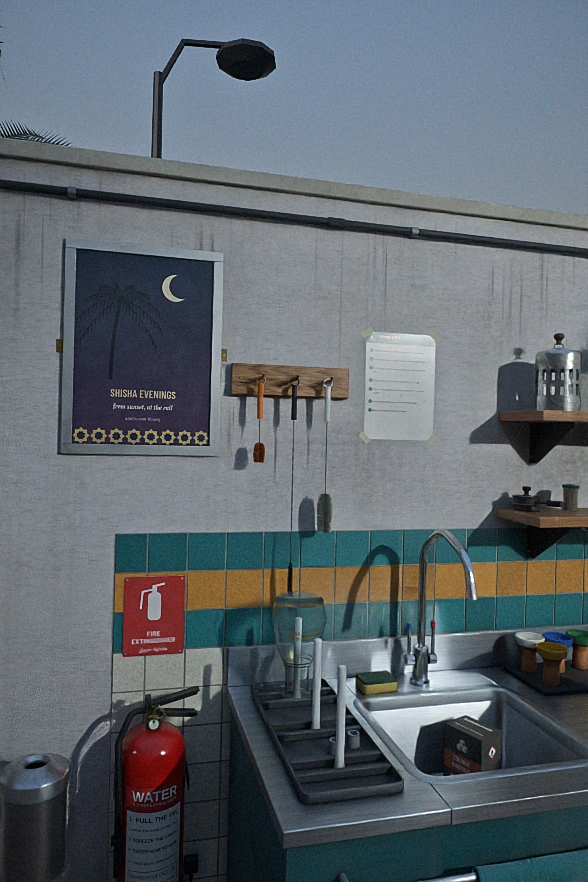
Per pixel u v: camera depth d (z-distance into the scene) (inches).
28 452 59.18
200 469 63.27
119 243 60.54
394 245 68.25
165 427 62.09
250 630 64.57
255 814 50.77
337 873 42.16
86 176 60.18
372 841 42.77
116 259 60.72
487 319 71.21
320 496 64.42
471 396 70.83
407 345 68.74
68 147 58.99
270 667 64.54
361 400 67.51
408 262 68.69
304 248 65.70
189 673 63.06
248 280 64.25
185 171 61.74
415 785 46.43
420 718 62.82
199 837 63.52
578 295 74.21
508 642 71.52
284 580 65.42
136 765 55.70
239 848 57.10
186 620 62.95
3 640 58.84
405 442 68.87
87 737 60.85
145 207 61.59
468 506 70.91
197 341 62.77
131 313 61.13
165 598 62.28
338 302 66.72
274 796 44.54
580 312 74.31
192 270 62.56
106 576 61.10
